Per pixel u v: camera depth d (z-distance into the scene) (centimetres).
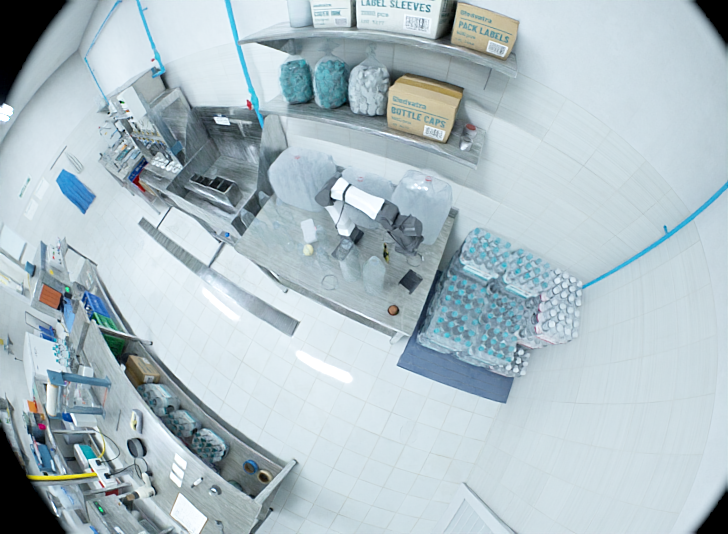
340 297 109.8
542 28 34.4
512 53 45.7
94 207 200.0
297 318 183.2
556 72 44.5
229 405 149.9
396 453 144.6
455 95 61.1
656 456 23.0
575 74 40.9
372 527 114.4
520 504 72.3
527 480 82.1
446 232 125.9
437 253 120.7
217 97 107.7
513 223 113.5
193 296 184.0
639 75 24.6
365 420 154.7
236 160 163.2
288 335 177.4
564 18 27.2
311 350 174.0
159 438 70.2
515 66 38.8
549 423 96.9
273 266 114.4
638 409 45.1
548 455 81.5
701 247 32.9
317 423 151.6
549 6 26.5
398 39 42.0
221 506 60.6
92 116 121.9
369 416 156.1
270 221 124.9
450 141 72.6
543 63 44.5
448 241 154.8
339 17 41.9
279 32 47.1
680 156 30.5
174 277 190.0
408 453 144.7
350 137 110.7
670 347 41.4
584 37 28.4
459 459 141.8
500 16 29.1
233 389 155.8
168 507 49.4
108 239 204.4
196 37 63.4
